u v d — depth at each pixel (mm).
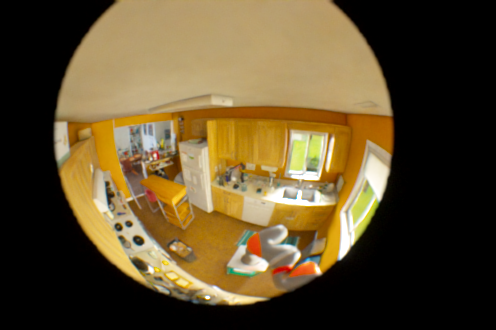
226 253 1237
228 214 2317
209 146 2329
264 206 1787
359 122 663
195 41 160
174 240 1136
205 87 582
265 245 308
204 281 430
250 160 2168
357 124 735
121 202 1158
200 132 2765
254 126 2041
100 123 1594
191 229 1874
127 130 4781
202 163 2254
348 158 999
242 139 2205
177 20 87
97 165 805
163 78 346
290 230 1524
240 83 513
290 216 1463
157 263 347
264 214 1798
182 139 3720
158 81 366
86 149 442
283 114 2011
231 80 463
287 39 128
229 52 216
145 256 367
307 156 1900
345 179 925
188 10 70
